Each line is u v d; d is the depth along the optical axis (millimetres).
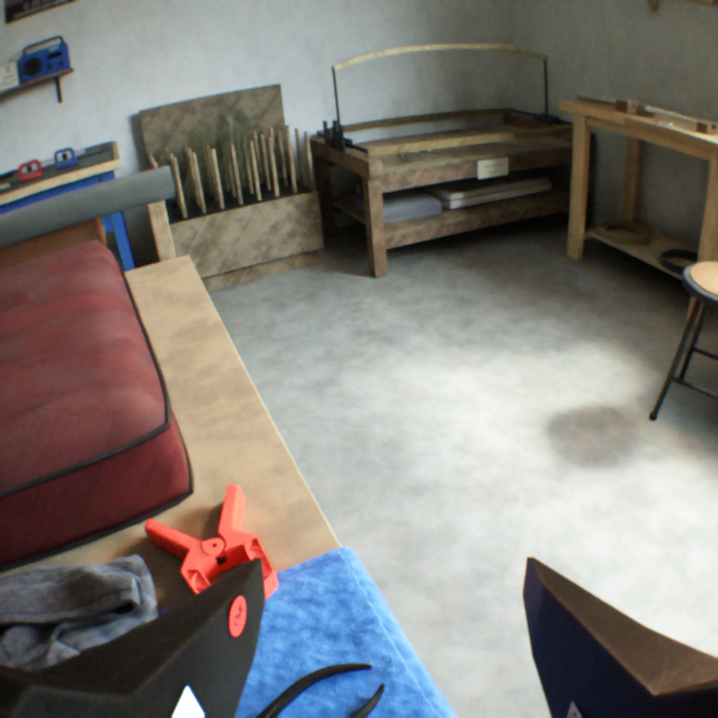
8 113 2444
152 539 460
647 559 1379
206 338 773
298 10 2869
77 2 2304
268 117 3052
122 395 459
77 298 623
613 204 3235
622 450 1748
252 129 3049
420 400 2058
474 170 2906
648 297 2615
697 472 1621
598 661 78
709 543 1384
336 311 2680
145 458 468
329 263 3174
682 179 2682
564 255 3083
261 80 3002
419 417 1977
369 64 3211
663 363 2138
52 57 2302
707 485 1569
